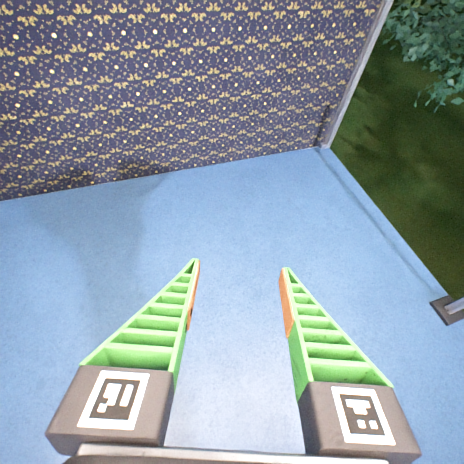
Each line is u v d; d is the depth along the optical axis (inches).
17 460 17.35
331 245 29.29
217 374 21.14
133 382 3.90
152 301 5.26
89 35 20.51
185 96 26.80
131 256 26.57
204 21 22.29
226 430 19.12
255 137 34.08
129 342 4.78
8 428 18.24
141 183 32.37
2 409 18.81
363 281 27.02
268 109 31.36
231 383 20.86
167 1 20.46
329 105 33.99
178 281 5.99
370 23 27.23
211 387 20.60
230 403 20.09
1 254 25.58
